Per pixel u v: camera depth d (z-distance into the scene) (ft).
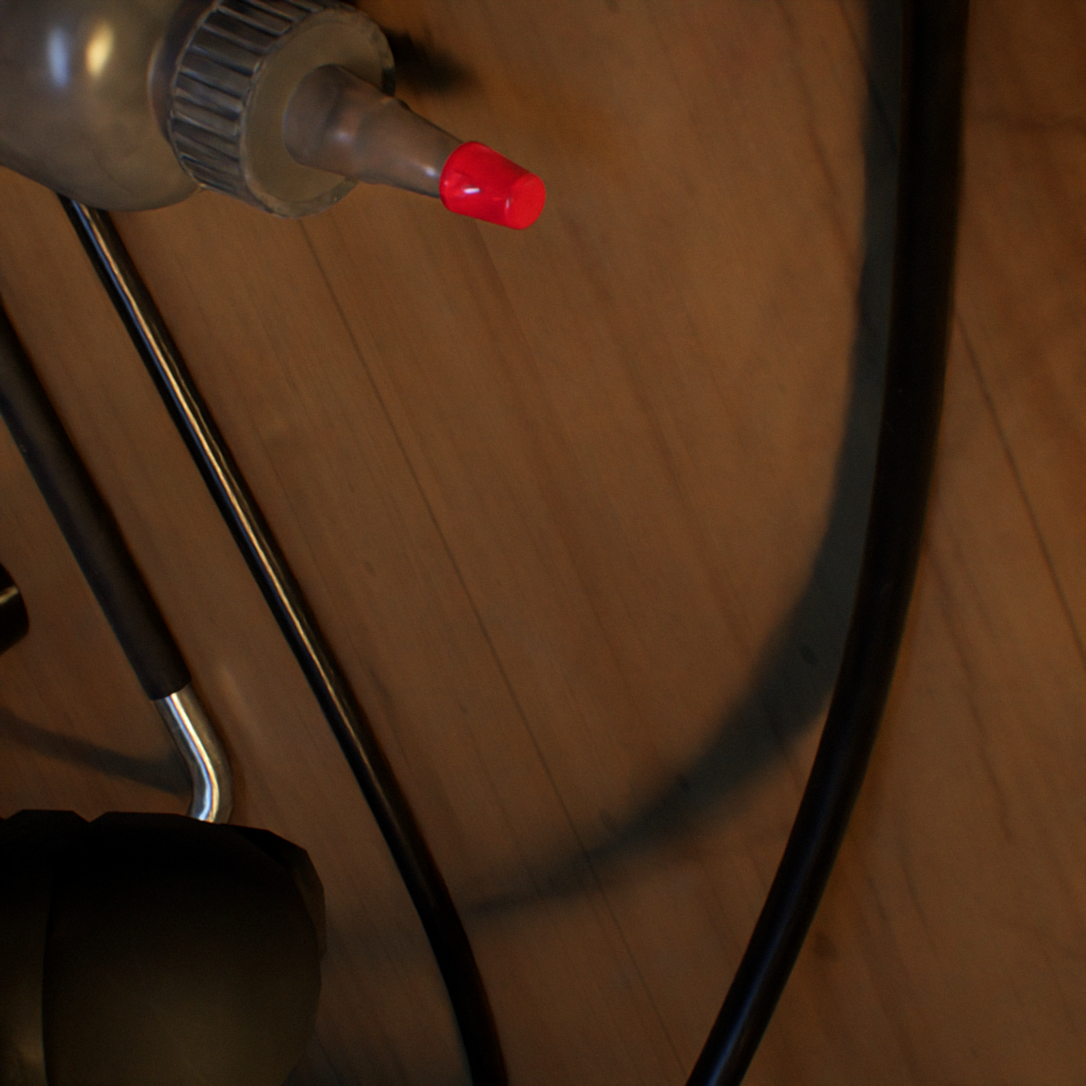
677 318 1.221
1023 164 1.028
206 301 1.505
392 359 1.403
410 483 1.452
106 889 0.455
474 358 1.350
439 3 1.226
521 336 1.312
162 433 1.619
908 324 1.083
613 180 1.203
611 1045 1.616
